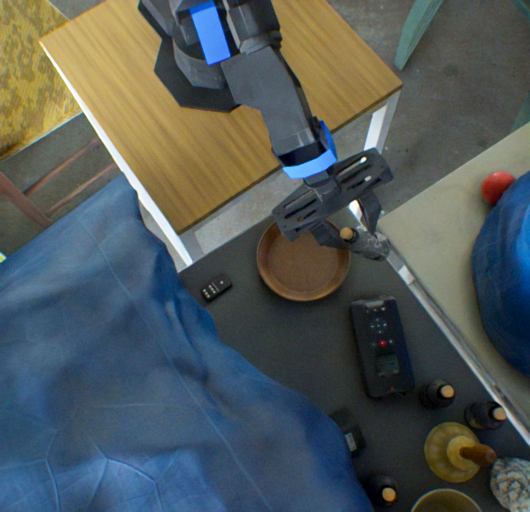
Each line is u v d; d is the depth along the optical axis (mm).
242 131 935
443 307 899
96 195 827
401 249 930
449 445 756
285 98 567
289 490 589
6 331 642
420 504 763
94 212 794
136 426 601
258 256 877
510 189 827
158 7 951
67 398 619
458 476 781
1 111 1326
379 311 831
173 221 889
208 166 917
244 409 651
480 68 1853
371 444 810
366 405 827
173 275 734
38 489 573
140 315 665
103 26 1009
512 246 760
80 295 679
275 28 567
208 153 924
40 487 573
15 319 649
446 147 1768
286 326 866
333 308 873
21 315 654
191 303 741
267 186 1745
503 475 745
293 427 638
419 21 1631
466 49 1877
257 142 927
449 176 968
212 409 639
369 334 821
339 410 789
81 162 1791
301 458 611
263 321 870
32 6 1419
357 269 891
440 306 900
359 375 840
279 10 1008
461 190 959
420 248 930
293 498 583
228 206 925
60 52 994
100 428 604
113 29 1006
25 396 610
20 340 638
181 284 781
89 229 773
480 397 825
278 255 897
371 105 945
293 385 839
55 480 577
